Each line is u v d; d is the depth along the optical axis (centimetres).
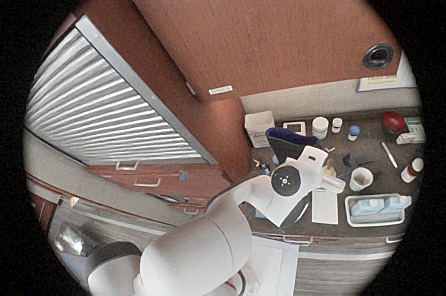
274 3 26.3
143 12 30.0
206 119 54.3
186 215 181.4
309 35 29.8
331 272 122.7
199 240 23.3
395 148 72.9
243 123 92.7
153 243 22.6
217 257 22.9
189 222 27.2
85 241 190.6
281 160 77.9
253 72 38.9
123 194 116.6
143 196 132.6
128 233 212.4
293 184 37.6
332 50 31.3
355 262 119.2
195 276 20.3
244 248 26.5
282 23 28.9
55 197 295.7
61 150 79.6
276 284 67.3
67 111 47.7
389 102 75.2
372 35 26.8
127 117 46.0
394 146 73.6
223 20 30.0
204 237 24.0
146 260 20.8
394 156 71.5
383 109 78.9
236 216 30.4
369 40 27.7
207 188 83.8
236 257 25.0
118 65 29.3
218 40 33.5
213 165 61.6
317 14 26.4
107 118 47.6
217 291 43.6
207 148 53.6
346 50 30.6
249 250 27.6
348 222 65.1
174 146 56.7
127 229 216.2
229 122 73.1
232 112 77.5
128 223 220.6
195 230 24.7
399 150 71.7
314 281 124.0
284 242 146.8
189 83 44.4
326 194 76.0
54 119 52.9
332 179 49.9
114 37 26.2
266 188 46.3
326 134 90.5
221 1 27.2
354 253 122.9
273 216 43.3
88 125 53.5
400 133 74.9
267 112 87.2
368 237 61.2
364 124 84.9
